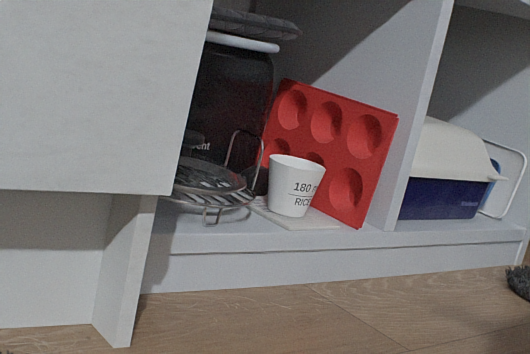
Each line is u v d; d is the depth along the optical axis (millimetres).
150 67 499
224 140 941
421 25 872
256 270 793
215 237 737
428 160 973
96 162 496
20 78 442
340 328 738
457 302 905
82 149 486
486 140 1208
